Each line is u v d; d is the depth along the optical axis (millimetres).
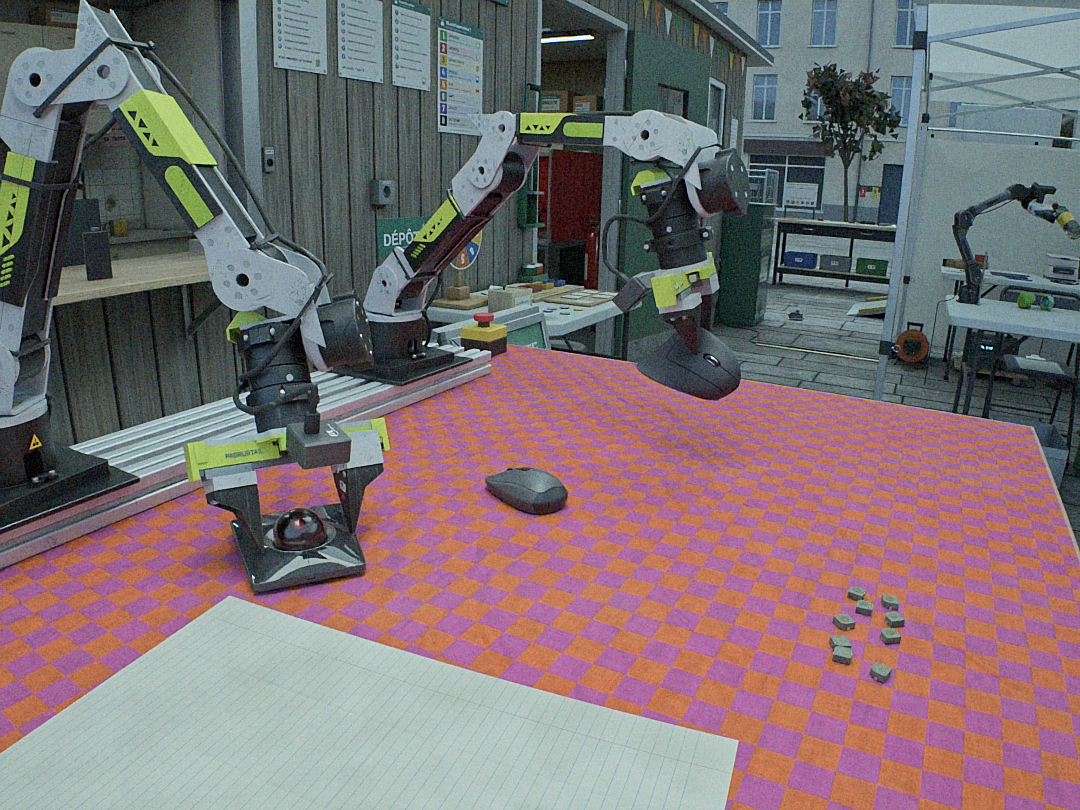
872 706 467
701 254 808
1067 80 4437
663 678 502
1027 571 635
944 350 5221
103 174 4242
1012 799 377
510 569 646
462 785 404
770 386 1252
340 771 410
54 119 549
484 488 815
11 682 460
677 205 789
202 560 642
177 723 439
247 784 395
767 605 592
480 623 564
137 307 1703
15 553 612
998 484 839
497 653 528
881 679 490
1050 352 4974
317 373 1123
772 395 1198
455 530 716
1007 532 715
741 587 620
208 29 1745
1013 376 4624
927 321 5382
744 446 960
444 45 2541
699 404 1140
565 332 2384
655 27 4221
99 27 530
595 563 659
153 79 596
